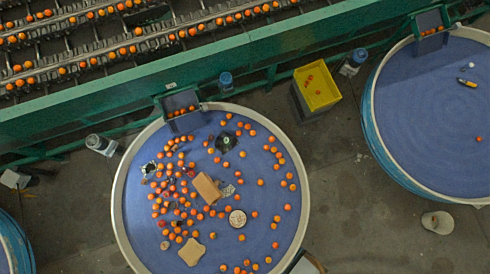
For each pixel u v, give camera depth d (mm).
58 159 3935
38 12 3092
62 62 2760
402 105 3489
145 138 3364
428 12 3447
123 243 3080
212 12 2893
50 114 2721
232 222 3147
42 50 3004
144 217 3211
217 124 3429
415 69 3584
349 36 3371
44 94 2907
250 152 3364
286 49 3127
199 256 3093
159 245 3152
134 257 3095
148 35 2825
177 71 2771
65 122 2979
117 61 2808
